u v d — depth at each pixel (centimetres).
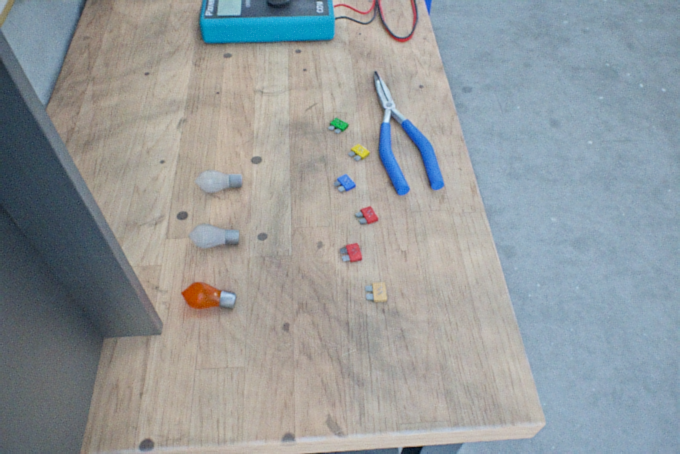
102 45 73.0
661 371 137.4
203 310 49.6
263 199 57.5
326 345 47.7
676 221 166.2
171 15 77.4
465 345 47.9
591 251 159.1
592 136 187.9
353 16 78.0
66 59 71.1
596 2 238.2
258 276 51.9
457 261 53.2
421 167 60.6
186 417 43.9
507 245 159.9
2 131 28.3
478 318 49.5
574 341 142.0
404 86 68.9
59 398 39.2
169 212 56.3
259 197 57.7
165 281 51.4
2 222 33.0
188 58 71.6
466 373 46.4
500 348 47.8
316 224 55.6
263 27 71.6
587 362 138.6
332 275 52.0
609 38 222.4
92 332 45.4
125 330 47.0
